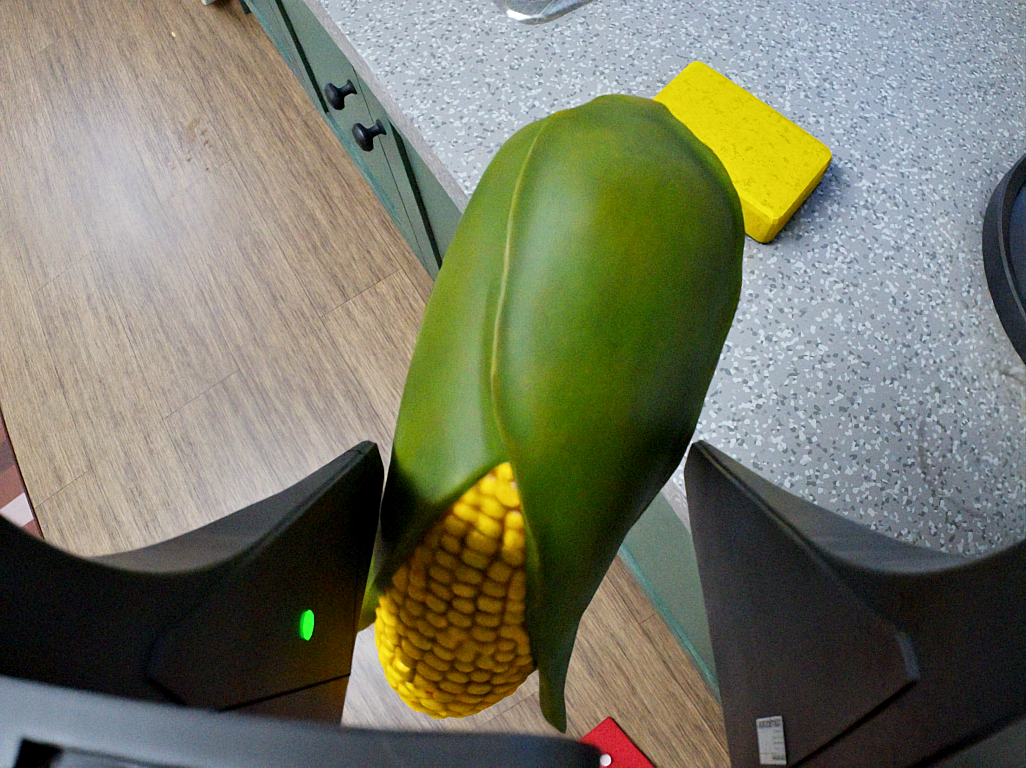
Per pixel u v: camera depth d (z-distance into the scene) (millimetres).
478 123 416
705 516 138
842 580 78
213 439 1329
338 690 125
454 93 424
